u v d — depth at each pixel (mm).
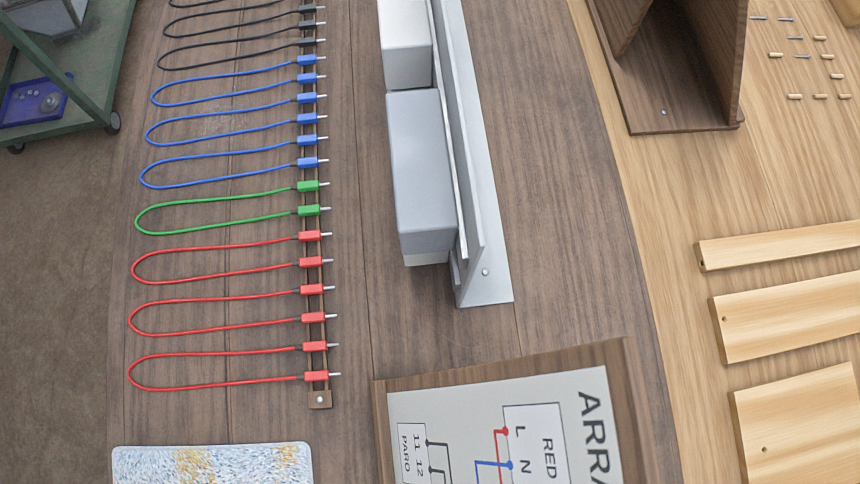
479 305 571
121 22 1556
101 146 1529
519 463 328
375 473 514
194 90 676
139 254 595
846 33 730
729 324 548
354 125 653
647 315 569
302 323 568
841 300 555
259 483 505
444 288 581
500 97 668
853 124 664
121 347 555
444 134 411
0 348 1298
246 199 619
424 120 415
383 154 639
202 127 655
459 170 398
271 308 573
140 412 530
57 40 1515
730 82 542
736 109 594
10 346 1301
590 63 688
